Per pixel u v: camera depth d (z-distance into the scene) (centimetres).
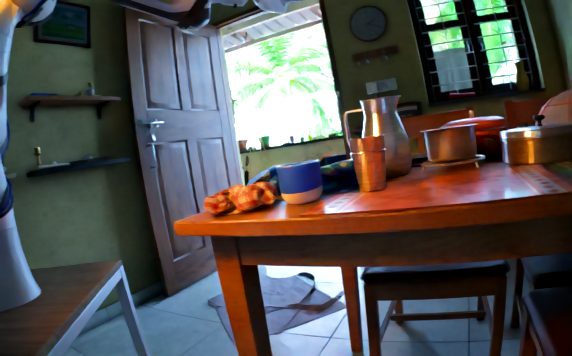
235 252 61.9
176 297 210.6
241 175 307.9
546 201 34.2
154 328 167.1
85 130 185.3
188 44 256.7
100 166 190.8
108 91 202.4
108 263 73.1
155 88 222.9
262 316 66.4
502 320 80.9
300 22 503.5
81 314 48.2
